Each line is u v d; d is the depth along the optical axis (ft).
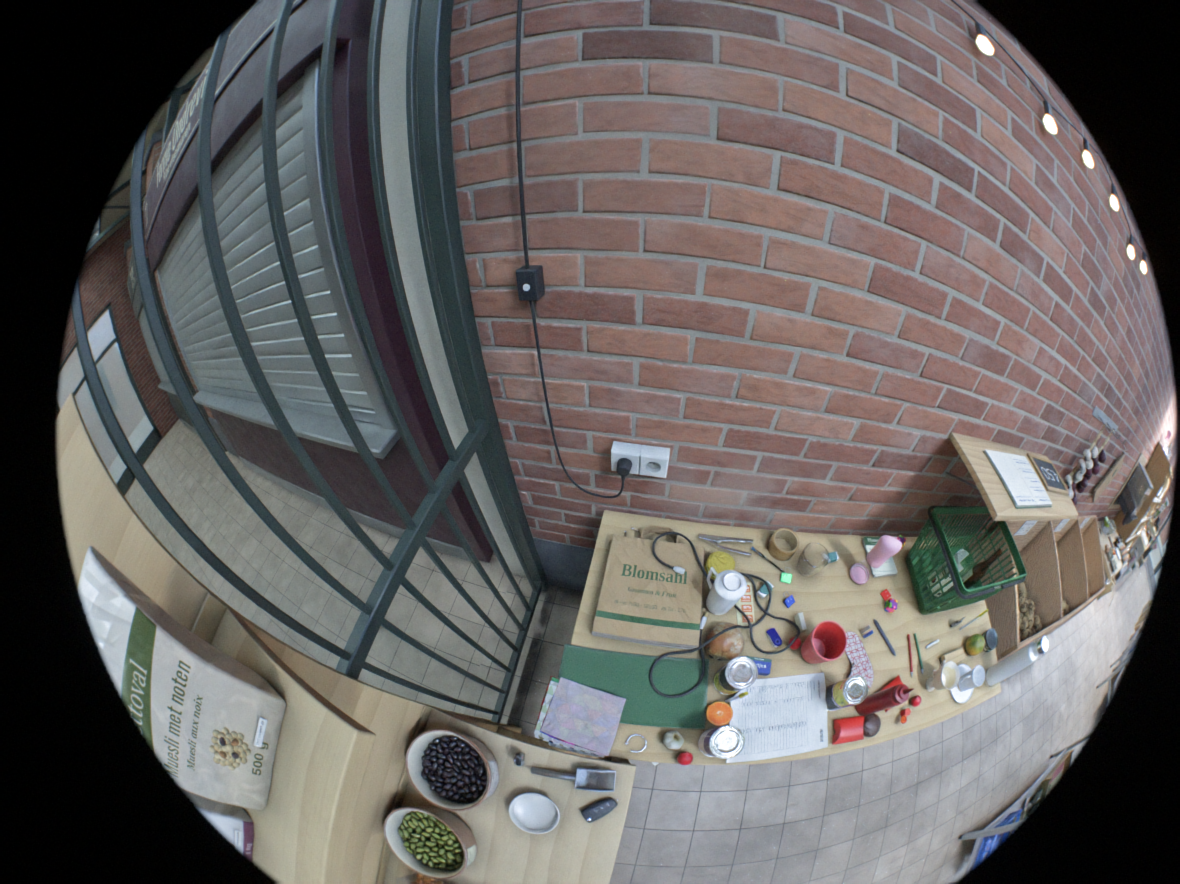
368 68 0.692
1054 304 1.027
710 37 0.936
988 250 1.164
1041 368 1.416
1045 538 2.309
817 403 2.342
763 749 1.739
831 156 1.259
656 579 2.826
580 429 2.951
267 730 0.298
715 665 2.335
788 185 1.455
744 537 3.271
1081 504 1.956
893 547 2.321
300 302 0.973
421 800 1.205
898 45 0.520
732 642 2.310
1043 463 1.756
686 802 2.712
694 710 2.043
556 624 4.820
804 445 2.628
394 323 2.819
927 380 1.969
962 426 2.091
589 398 2.718
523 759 1.602
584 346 2.428
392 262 1.479
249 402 4.059
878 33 0.525
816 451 2.633
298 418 3.669
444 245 1.886
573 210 1.798
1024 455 1.901
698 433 2.753
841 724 1.702
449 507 4.548
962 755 1.776
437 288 1.932
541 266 2.045
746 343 2.182
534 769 1.552
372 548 1.601
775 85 1.065
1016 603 1.874
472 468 3.639
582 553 4.371
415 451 1.984
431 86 1.135
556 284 2.141
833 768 2.694
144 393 5.557
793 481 2.904
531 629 4.731
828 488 2.883
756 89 1.114
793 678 2.162
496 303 2.288
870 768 2.476
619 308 2.184
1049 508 1.351
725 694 2.132
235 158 1.210
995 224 1.018
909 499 2.785
